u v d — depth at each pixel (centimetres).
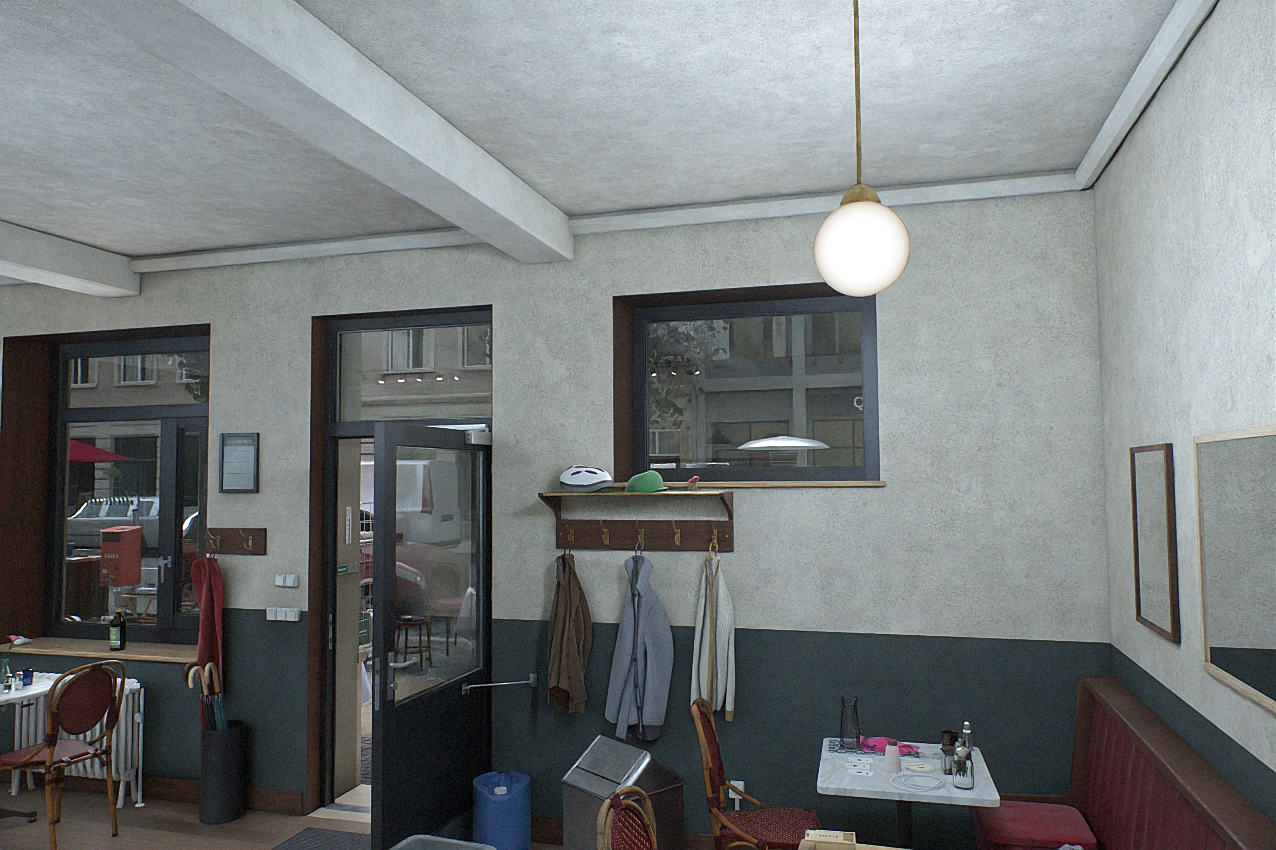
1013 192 401.0
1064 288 399.2
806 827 354.7
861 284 231.8
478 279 480.3
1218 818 221.6
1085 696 377.0
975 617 402.7
